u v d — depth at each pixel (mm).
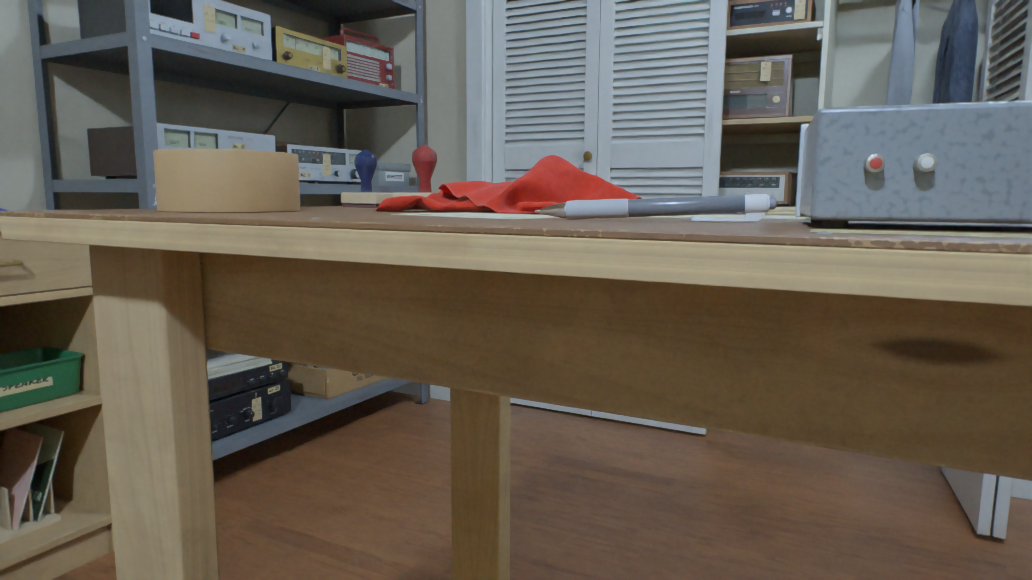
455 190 588
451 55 2713
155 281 507
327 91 2594
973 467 312
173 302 517
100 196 2070
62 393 1577
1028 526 1829
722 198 394
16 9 1835
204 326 543
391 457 2278
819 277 260
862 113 306
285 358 508
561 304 398
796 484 2087
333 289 478
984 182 294
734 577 1573
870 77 2749
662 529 1798
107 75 2062
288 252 386
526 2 2597
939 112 297
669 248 285
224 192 514
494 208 533
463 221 379
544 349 407
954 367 310
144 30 1670
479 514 1040
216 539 568
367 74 2578
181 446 532
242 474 2130
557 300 399
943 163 299
